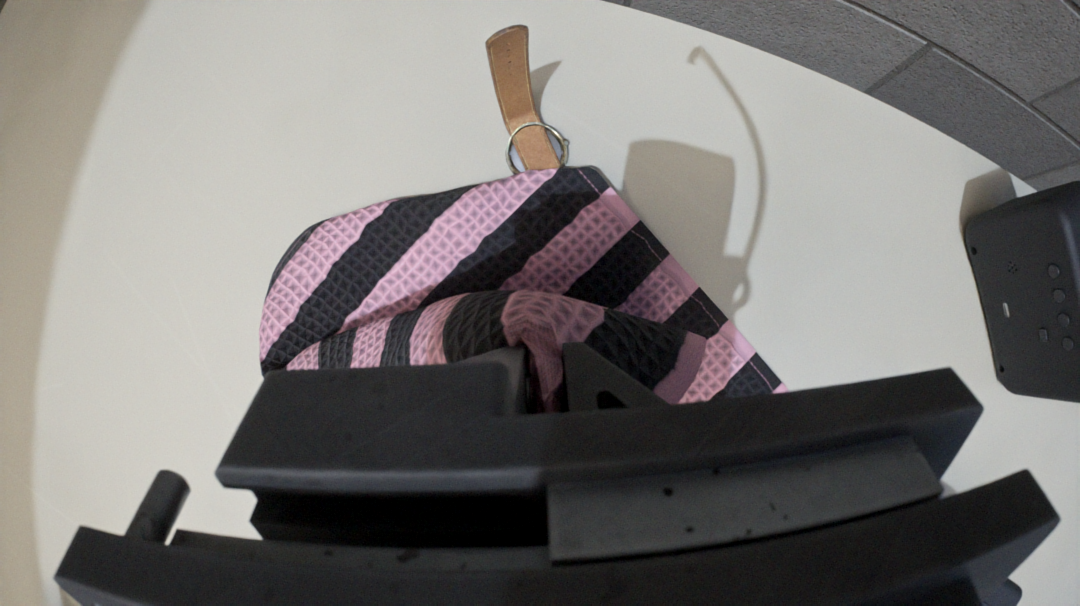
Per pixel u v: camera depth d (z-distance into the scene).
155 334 0.257
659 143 0.258
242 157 0.261
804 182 0.256
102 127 0.265
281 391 0.055
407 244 0.242
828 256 0.254
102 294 0.259
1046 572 0.239
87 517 0.251
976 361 0.249
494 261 0.246
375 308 0.250
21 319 0.259
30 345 0.258
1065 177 0.567
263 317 0.233
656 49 0.261
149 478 0.252
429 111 0.260
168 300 0.258
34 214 0.263
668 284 0.250
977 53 0.451
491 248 0.245
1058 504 0.242
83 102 0.266
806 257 0.254
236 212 0.259
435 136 0.260
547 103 0.260
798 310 0.253
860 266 0.253
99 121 0.265
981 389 0.248
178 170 0.261
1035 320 0.203
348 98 0.262
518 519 0.051
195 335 0.256
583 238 0.245
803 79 0.259
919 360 0.250
